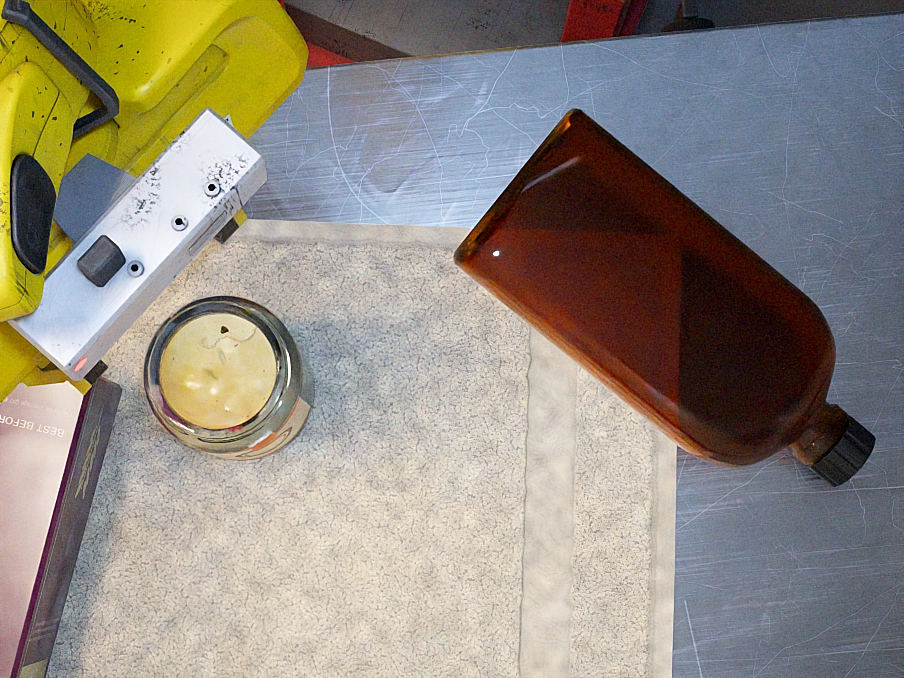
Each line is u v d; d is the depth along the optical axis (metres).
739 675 0.712
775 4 1.693
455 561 0.714
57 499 0.656
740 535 0.721
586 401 0.725
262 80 0.528
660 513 0.718
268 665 0.708
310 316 0.730
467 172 0.744
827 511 0.722
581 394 0.725
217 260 0.734
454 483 0.719
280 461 0.720
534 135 0.747
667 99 0.750
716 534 0.721
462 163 0.745
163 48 0.475
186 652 0.708
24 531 0.653
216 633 0.710
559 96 0.750
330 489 0.718
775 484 0.724
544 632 0.710
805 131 0.748
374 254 0.734
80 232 0.451
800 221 0.741
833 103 0.750
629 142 0.746
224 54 0.510
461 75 0.751
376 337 0.728
